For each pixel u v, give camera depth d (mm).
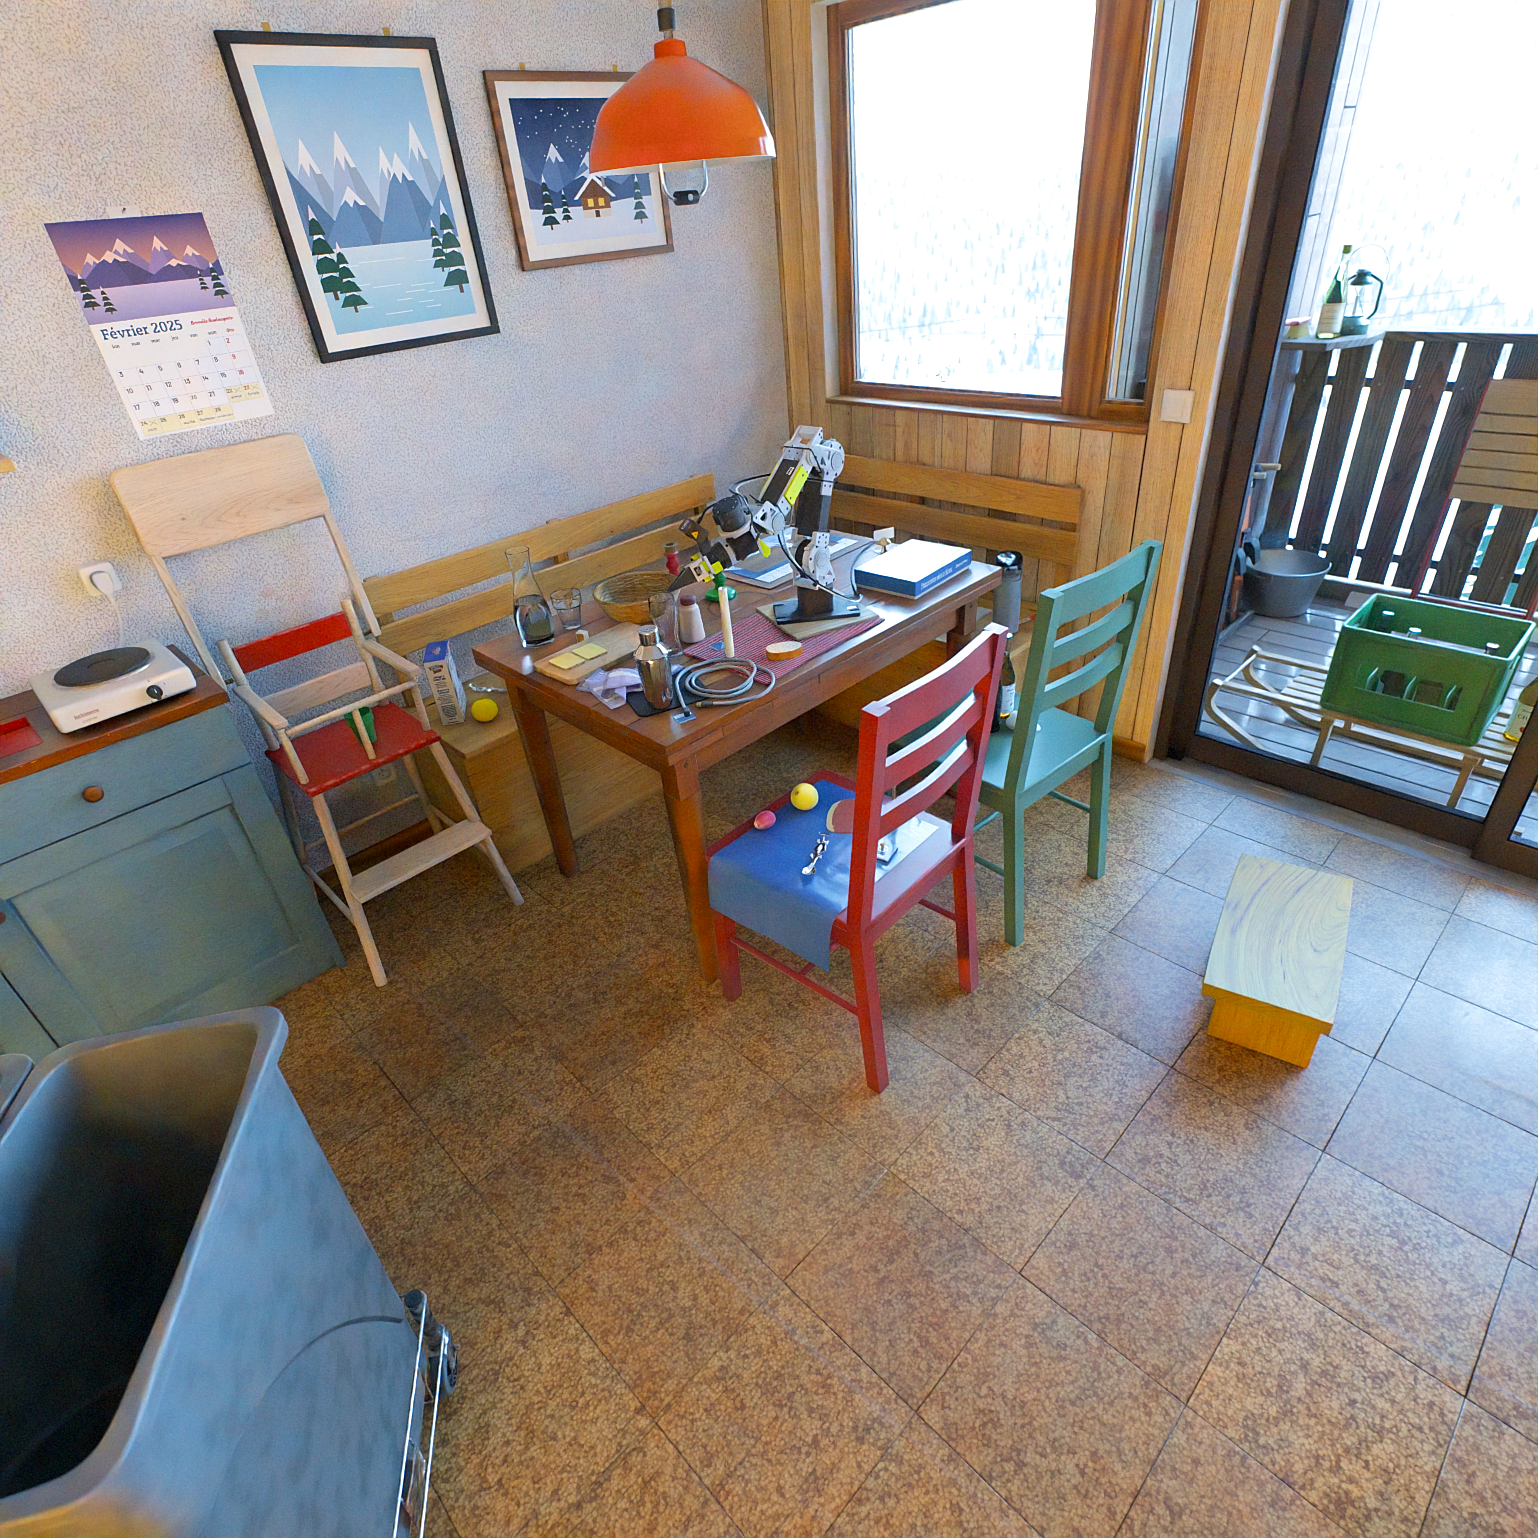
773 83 2798
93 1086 1060
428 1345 1481
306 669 2443
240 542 2225
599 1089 2000
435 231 2285
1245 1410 1386
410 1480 1269
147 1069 1074
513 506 2706
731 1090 1967
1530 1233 1572
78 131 1777
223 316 2043
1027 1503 1311
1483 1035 1925
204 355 2043
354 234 2162
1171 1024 2018
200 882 2046
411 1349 1366
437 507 2544
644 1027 2140
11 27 1668
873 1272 1610
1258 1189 1680
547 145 2406
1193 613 2636
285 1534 934
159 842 1960
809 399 3250
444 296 2354
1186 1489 1309
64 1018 1941
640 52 2506
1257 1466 1325
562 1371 1514
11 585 1944
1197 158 2090
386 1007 2266
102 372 1929
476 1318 1600
